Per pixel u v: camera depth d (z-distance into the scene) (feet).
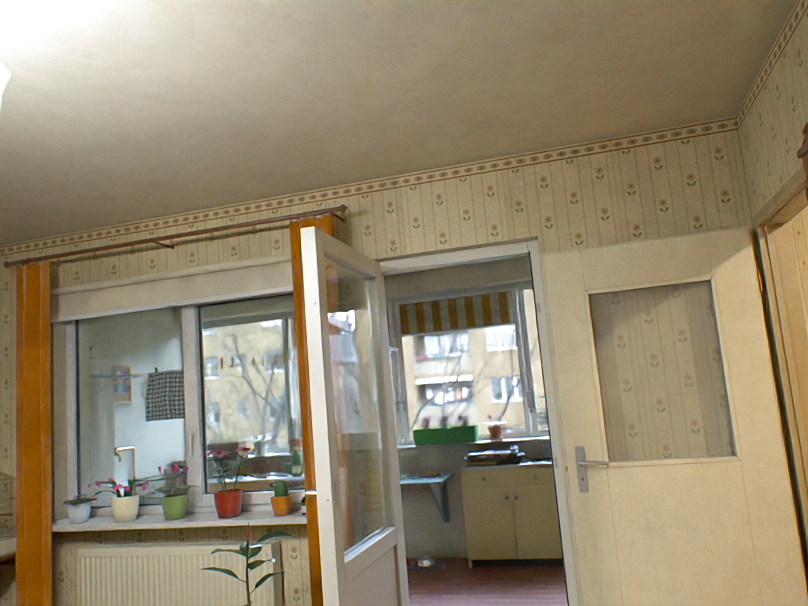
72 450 12.959
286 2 6.314
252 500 11.707
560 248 10.474
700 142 10.070
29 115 8.148
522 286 19.422
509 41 7.345
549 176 10.652
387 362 11.018
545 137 10.229
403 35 7.050
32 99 7.762
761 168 8.998
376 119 9.081
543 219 10.601
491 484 17.471
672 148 10.174
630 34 7.407
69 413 13.077
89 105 8.020
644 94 8.986
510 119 9.447
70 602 12.225
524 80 8.296
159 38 6.736
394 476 10.660
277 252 11.855
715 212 9.899
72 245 13.134
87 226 12.850
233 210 12.204
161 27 6.551
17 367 12.334
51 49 6.774
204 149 9.619
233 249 12.111
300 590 11.026
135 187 10.939
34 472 11.951
